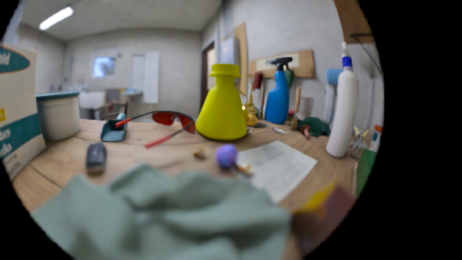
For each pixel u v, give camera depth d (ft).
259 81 3.108
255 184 0.332
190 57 9.459
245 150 0.630
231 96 0.810
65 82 6.787
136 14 5.924
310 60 1.366
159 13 6.226
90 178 0.276
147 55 8.175
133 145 0.652
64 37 5.088
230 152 0.460
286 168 0.367
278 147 0.593
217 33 6.176
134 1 4.453
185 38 9.115
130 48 8.212
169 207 0.226
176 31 8.848
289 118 1.195
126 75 8.485
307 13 1.006
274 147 0.605
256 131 0.938
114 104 2.440
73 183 0.180
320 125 0.599
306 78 1.588
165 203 0.233
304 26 1.267
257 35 3.074
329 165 0.198
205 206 0.244
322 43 0.939
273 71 2.465
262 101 1.300
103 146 0.493
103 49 7.615
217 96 0.840
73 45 6.452
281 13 1.807
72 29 4.697
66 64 6.536
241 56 4.104
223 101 0.809
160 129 0.984
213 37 6.686
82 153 0.413
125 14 5.613
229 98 0.806
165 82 9.306
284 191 0.235
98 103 6.503
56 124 0.395
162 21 7.398
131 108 8.948
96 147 0.455
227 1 4.157
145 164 0.446
